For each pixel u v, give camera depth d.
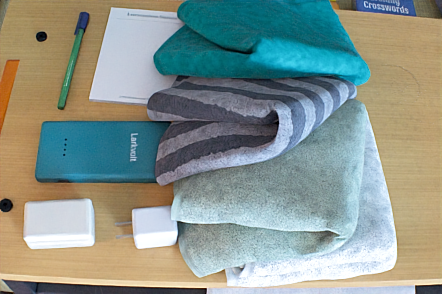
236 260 0.465
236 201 0.465
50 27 0.638
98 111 0.581
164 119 0.549
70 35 0.633
